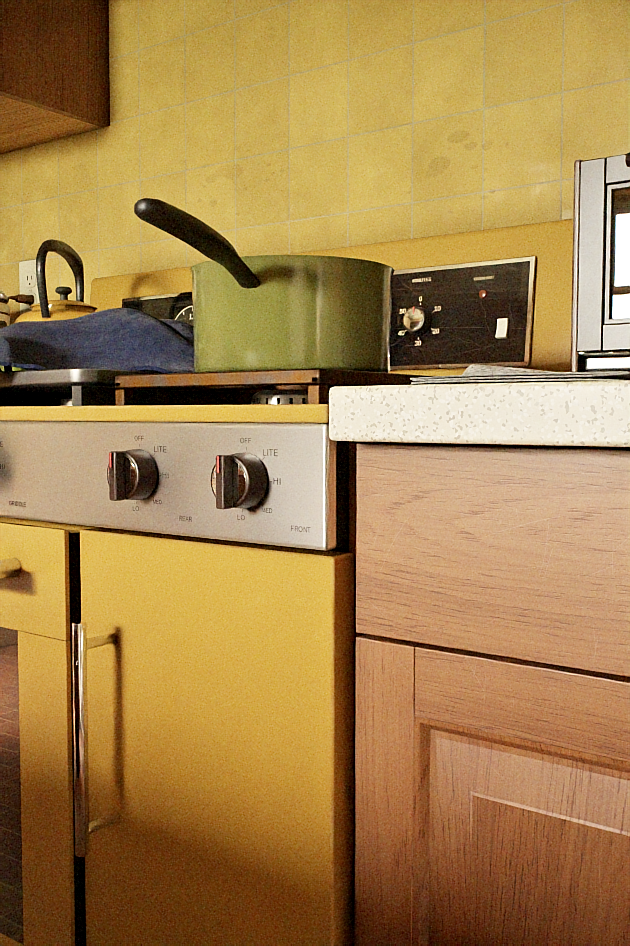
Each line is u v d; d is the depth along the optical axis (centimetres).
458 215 129.0
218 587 76.0
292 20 143.6
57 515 85.7
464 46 127.2
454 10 127.8
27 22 153.8
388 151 134.9
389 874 69.5
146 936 83.1
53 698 87.1
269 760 73.7
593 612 59.4
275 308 77.8
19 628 89.6
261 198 148.9
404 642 68.5
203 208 156.1
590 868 60.5
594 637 59.4
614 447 59.9
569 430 56.3
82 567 85.6
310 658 70.8
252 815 75.1
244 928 76.2
